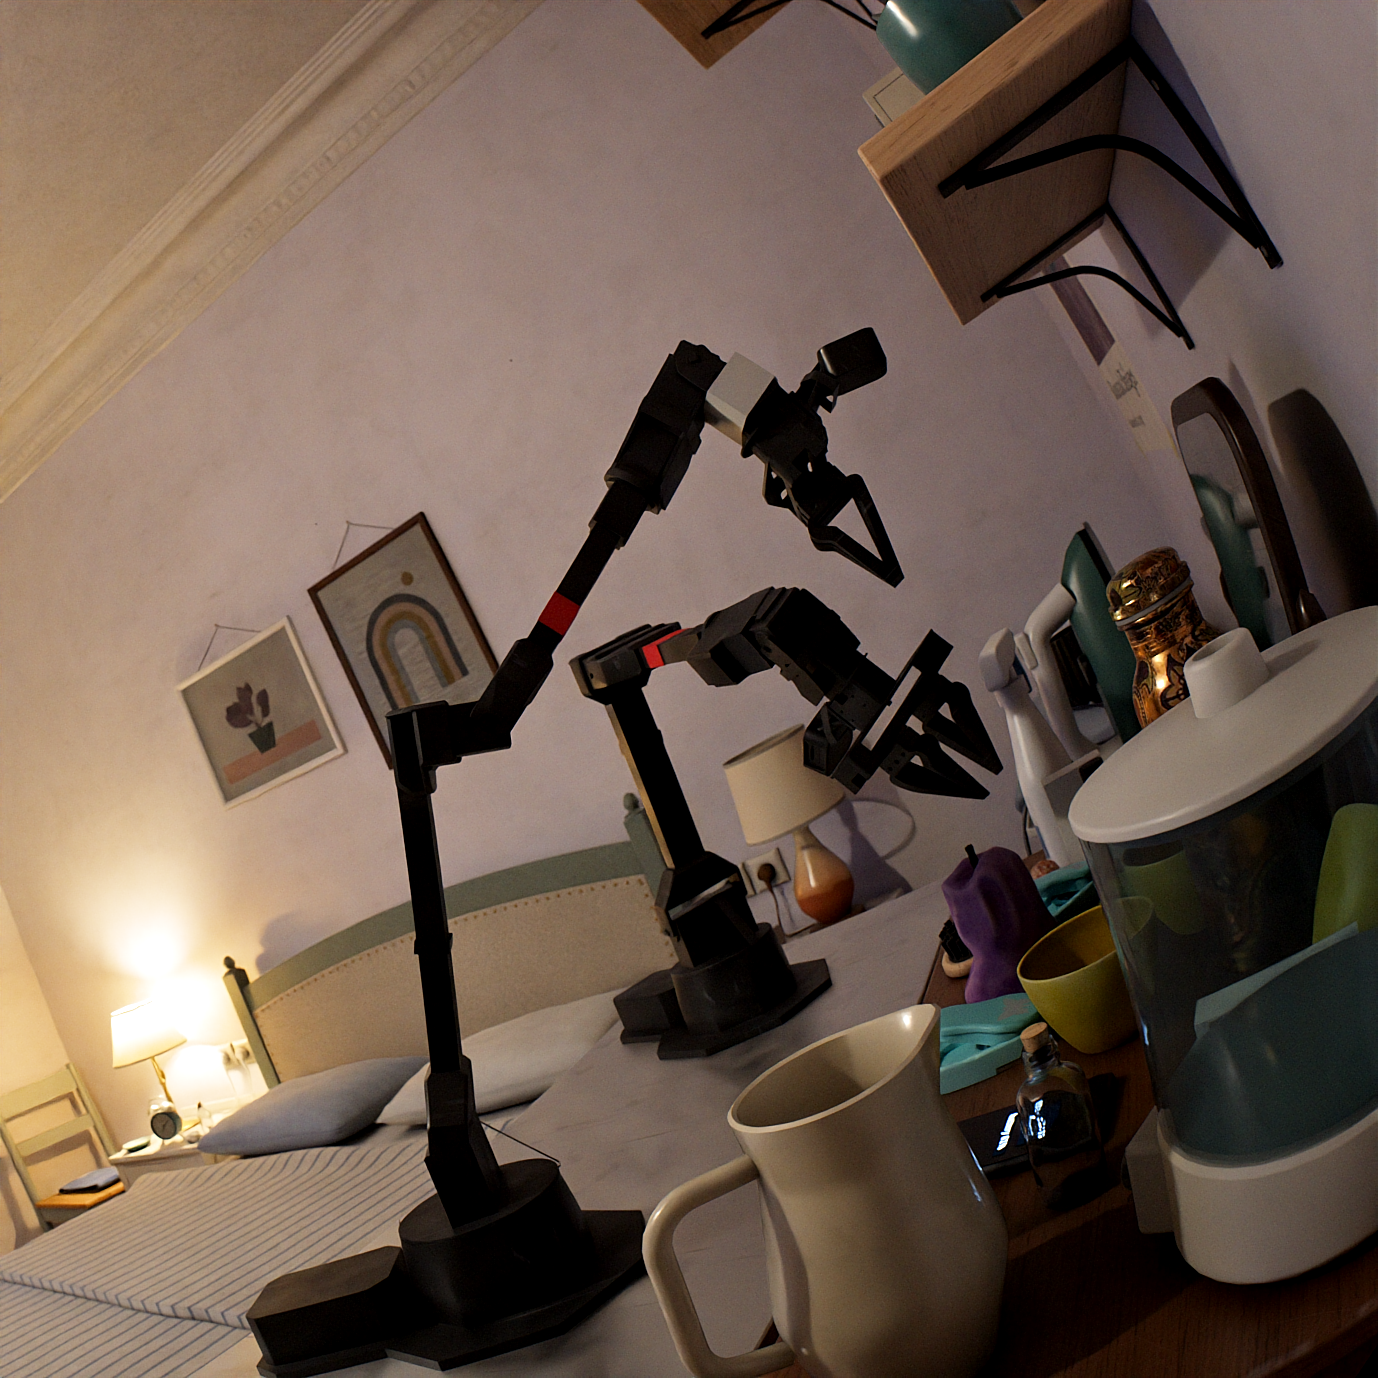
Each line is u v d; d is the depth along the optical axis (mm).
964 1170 311
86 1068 3846
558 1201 651
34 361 3574
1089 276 1027
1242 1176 203
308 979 3031
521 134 2578
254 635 3245
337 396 3012
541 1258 623
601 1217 705
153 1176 2616
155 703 3536
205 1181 2392
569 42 2462
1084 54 414
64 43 2375
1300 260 335
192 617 3413
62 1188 3411
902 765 704
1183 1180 237
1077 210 692
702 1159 733
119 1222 2290
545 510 2593
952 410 1898
